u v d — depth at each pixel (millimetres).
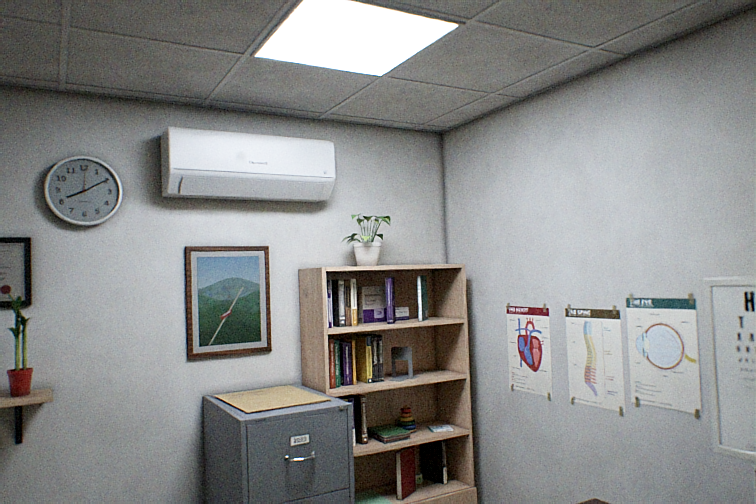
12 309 2416
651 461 2322
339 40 2107
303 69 2401
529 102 2884
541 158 2818
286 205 3021
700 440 2146
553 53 2328
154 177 2714
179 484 2695
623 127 2416
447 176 3481
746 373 1680
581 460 2628
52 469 2455
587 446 2597
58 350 2488
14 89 2462
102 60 2231
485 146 3176
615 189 2453
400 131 3385
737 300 1700
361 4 1838
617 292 2451
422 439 2990
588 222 2578
